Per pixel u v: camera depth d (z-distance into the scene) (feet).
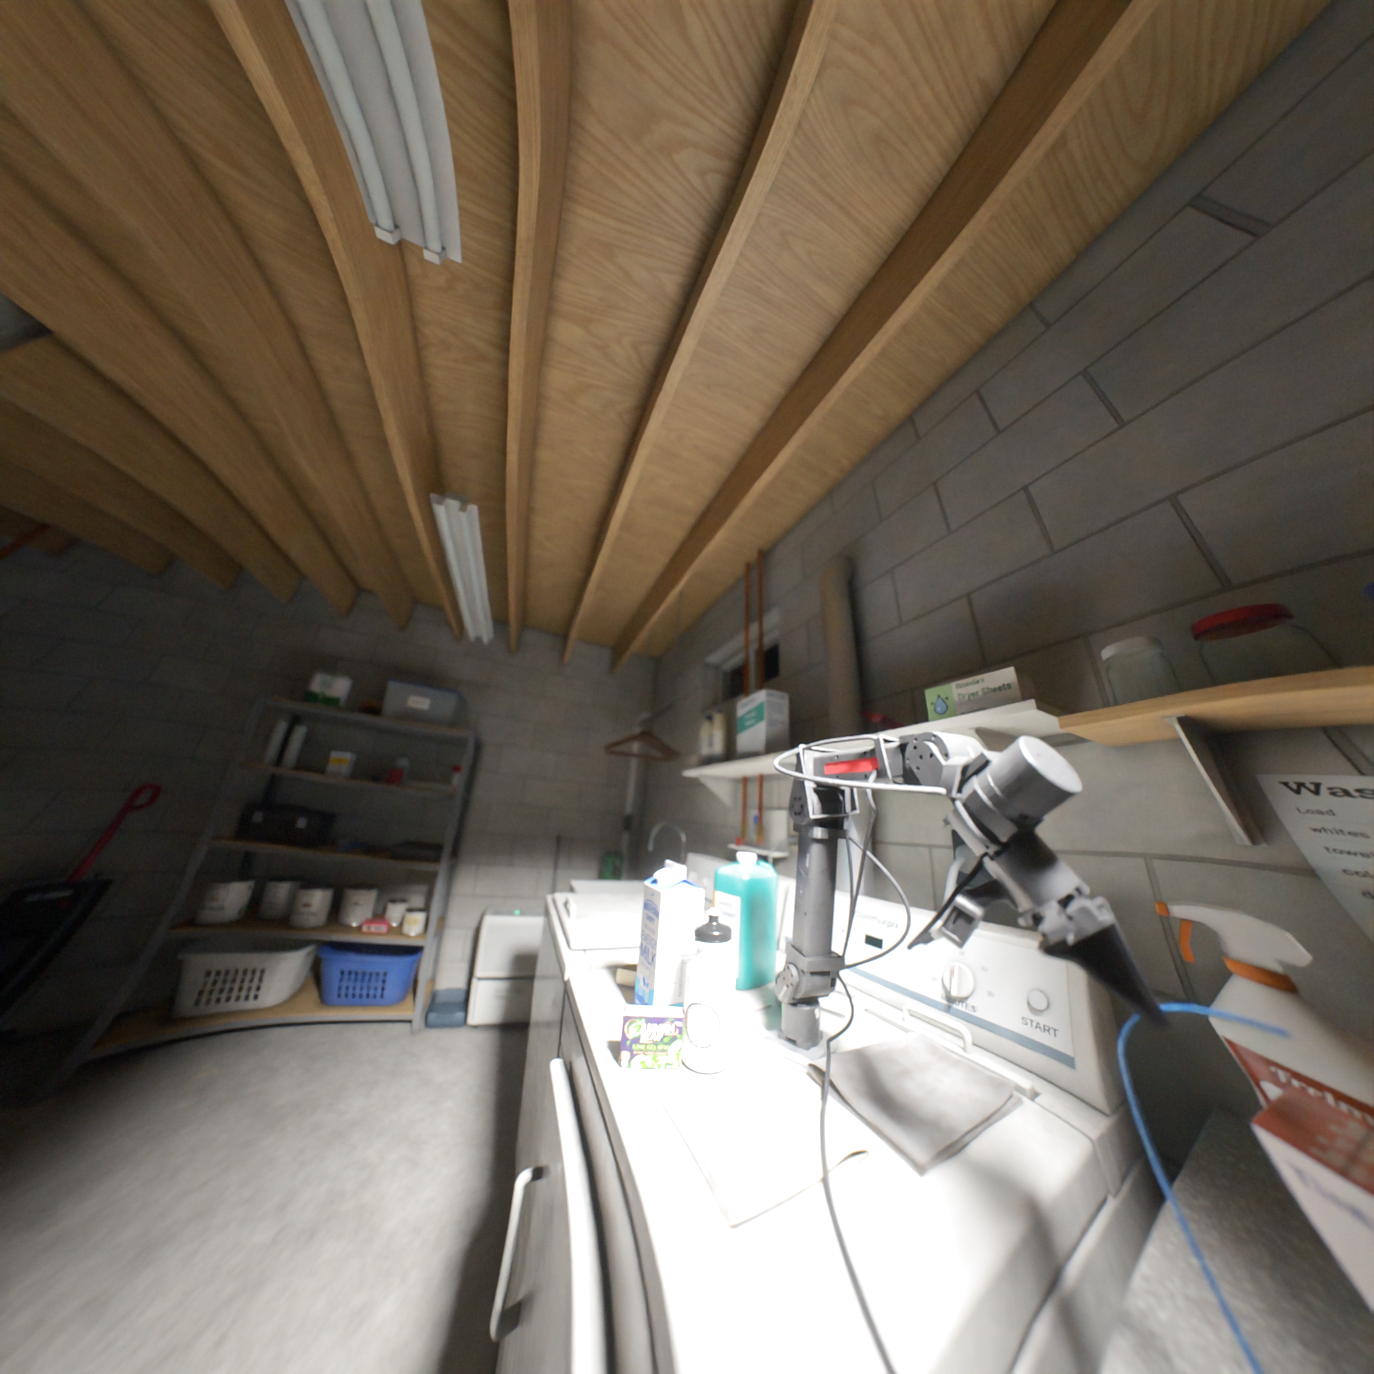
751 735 4.265
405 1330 2.274
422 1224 2.716
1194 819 1.464
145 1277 2.564
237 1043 4.267
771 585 5.838
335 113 1.415
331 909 6.081
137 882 5.018
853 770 1.631
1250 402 1.525
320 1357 2.221
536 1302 1.235
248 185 2.259
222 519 5.064
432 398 3.830
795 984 1.655
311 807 6.430
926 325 2.906
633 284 2.835
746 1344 0.642
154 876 5.109
